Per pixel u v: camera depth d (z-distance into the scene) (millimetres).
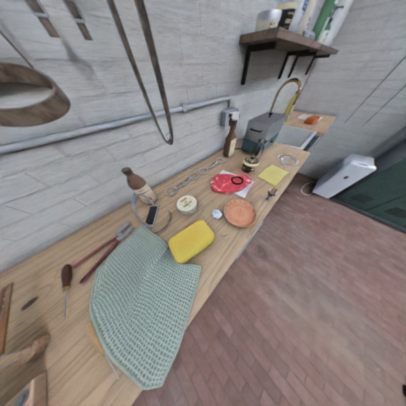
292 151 827
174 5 304
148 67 336
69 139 307
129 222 466
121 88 322
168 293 311
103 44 262
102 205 473
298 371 717
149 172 544
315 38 755
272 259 1141
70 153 323
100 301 301
